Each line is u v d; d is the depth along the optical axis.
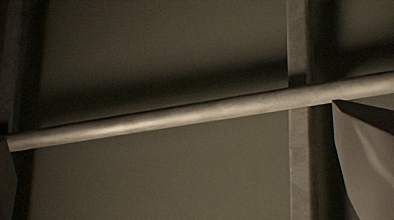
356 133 0.158
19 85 0.753
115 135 0.679
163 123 0.659
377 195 0.153
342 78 0.607
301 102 0.616
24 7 0.776
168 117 0.656
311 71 0.635
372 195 0.156
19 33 0.766
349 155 0.166
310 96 0.612
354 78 0.602
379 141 0.145
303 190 0.602
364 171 0.158
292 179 0.608
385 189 0.148
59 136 0.694
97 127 0.680
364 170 0.158
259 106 0.627
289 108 0.623
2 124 0.738
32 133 0.706
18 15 0.772
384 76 0.592
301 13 0.650
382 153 0.145
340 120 0.169
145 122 0.664
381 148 0.145
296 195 0.603
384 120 0.151
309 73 0.632
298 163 0.610
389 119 0.151
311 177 0.604
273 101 0.623
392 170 0.142
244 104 0.632
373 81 0.594
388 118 0.152
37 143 0.704
